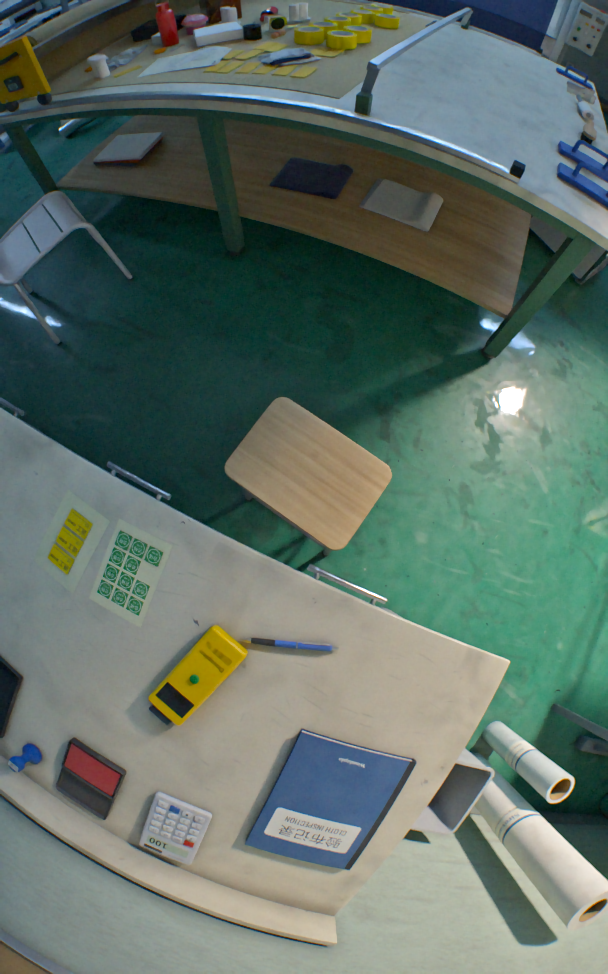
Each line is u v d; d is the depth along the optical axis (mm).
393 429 1442
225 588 566
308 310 1535
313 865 469
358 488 937
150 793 497
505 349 1512
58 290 1582
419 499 1396
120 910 314
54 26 536
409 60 820
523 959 289
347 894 452
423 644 550
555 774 769
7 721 505
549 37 1178
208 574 569
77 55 839
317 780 495
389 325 1524
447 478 1410
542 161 704
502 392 1474
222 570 570
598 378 1497
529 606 1319
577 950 267
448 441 1435
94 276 1590
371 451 1427
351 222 1345
